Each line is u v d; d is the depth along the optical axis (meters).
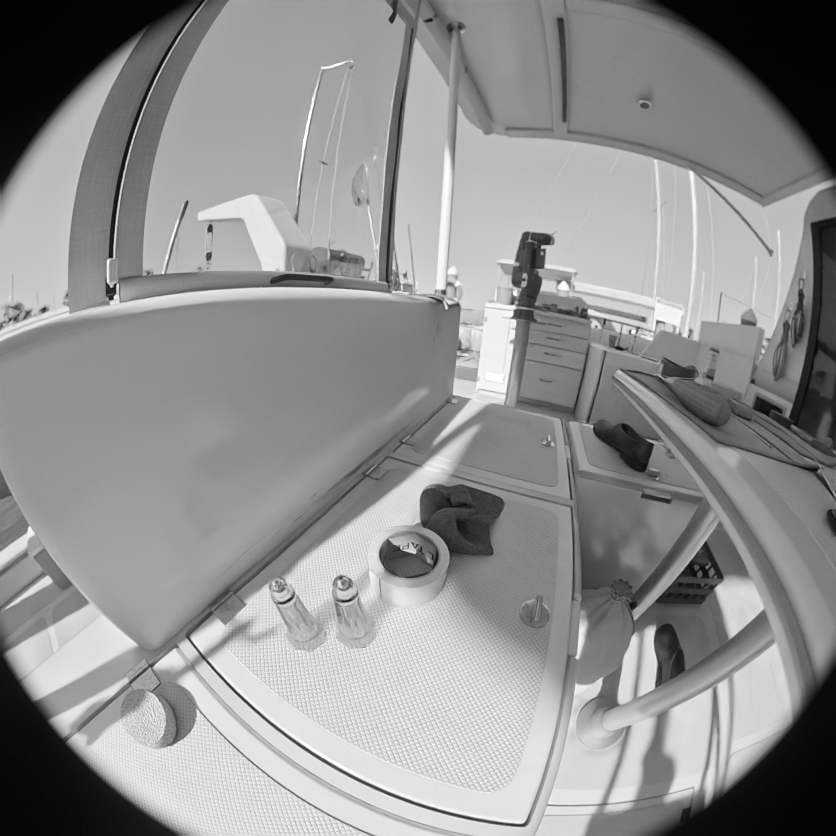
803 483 0.066
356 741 0.129
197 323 0.188
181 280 0.204
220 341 0.217
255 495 0.297
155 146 0.097
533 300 1.753
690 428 0.156
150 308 0.142
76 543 0.088
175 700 0.102
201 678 0.142
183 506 0.203
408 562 0.349
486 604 0.288
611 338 1.938
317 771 0.092
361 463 0.530
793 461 0.092
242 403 0.260
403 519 0.428
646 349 2.116
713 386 1.249
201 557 0.223
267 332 0.269
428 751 0.125
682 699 0.148
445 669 0.210
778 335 0.710
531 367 2.252
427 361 0.733
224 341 0.222
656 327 3.803
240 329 0.235
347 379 0.432
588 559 0.639
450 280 5.076
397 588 0.264
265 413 0.294
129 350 0.133
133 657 0.115
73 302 0.099
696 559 0.586
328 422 0.411
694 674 0.157
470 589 0.310
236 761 0.073
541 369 2.221
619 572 0.607
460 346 5.063
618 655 0.304
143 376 0.151
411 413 0.710
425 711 0.165
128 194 0.105
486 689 0.186
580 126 0.884
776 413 0.226
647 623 0.527
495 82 0.690
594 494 0.575
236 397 0.251
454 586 0.314
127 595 0.128
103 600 0.101
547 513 0.449
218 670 0.159
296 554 0.338
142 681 0.097
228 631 0.205
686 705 0.224
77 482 0.097
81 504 0.099
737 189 0.555
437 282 0.866
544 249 1.567
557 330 2.045
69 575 0.075
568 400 2.207
